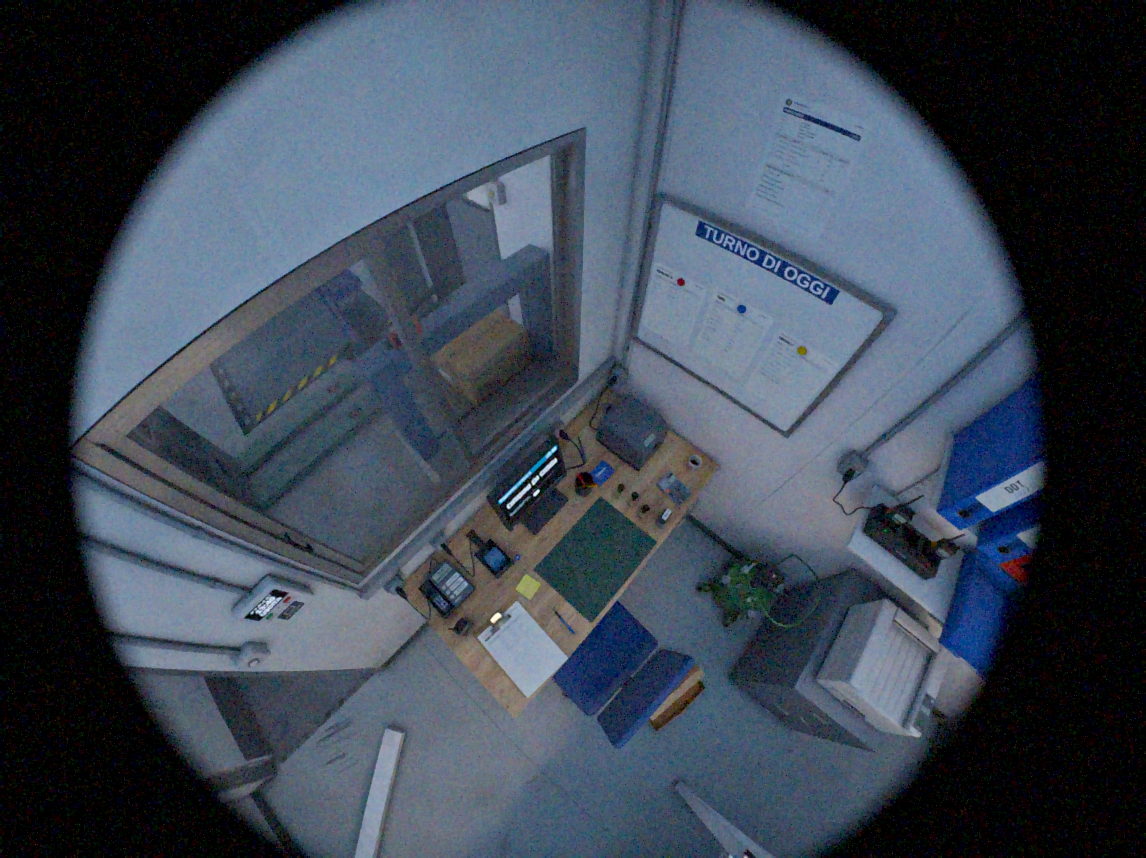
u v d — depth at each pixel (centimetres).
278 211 46.5
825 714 123.0
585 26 60.4
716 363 133.8
